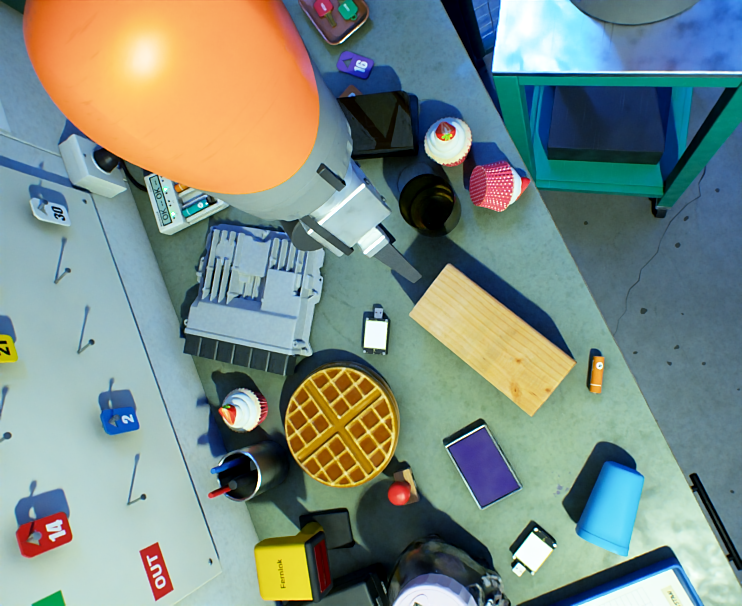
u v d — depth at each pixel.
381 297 0.902
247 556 0.902
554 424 0.816
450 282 0.780
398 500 0.807
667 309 1.600
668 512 0.767
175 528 0.773
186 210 0.987
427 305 0.787
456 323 0.774
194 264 1.005
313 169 0.369
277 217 0.401
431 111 0.897
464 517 0.844
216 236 0.959
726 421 1.542
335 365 0.884
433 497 0.859
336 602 0.811
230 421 0.895
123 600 0.653
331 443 0.870
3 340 0.642
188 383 0.963
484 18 1.803
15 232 0.751
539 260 0.836
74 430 0.696
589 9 0.839
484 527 0.835
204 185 0.341
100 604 0.625
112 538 0.676
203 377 0.986
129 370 0.829
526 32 0.875
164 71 0.261
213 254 0.960
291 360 0.909
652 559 0.769
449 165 0.873
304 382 0.888
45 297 0.748
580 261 1.675
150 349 0.913
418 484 0.867
